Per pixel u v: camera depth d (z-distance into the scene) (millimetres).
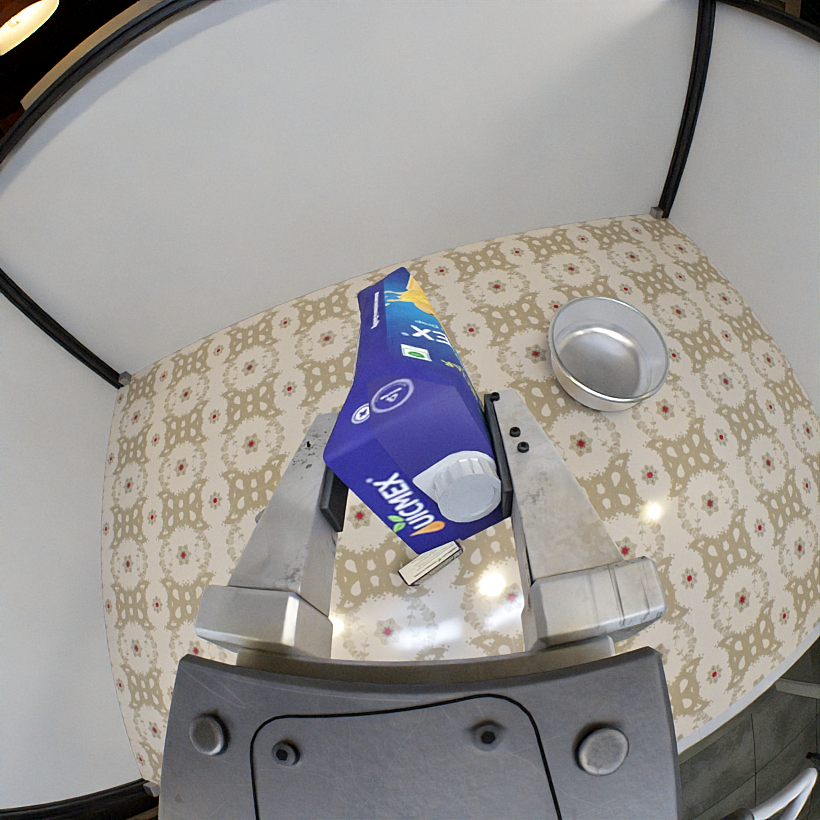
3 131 945
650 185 681
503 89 456
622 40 340
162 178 436
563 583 50
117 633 480
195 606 499
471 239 771
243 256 647
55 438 531
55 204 353
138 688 421
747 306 585
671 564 414
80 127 272
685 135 512
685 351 566
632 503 471
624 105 480
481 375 616
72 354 624
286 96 398
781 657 269
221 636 51
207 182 482
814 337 406
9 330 417
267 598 56
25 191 289
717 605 362
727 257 600
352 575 497
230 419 665
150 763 332
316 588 67
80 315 580
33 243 380
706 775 514
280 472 594
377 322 124
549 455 74
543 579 52
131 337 703
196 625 52
